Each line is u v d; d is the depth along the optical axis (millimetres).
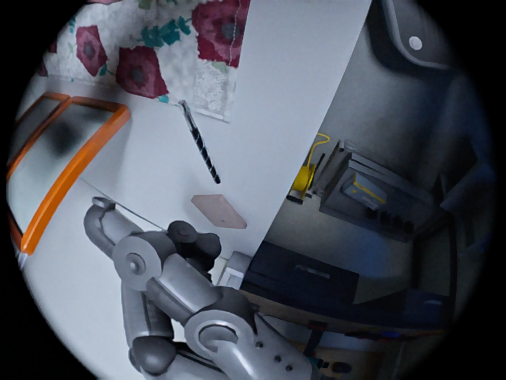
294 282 736
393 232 1393
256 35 118
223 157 222
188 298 61
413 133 934
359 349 938
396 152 1072
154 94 181
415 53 477
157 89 175
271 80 142
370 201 1163
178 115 198
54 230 424
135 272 60
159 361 51
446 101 699
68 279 374
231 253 439
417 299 713
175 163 262
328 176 1428
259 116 169
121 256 61
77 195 499
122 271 60
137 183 356
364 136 1097
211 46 129
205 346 56
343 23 93
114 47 146
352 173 1161
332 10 89
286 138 177
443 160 935
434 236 1243
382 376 798
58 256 394
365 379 791
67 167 153
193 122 187
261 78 143
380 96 886
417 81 726
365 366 851
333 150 1256
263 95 153
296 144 177
